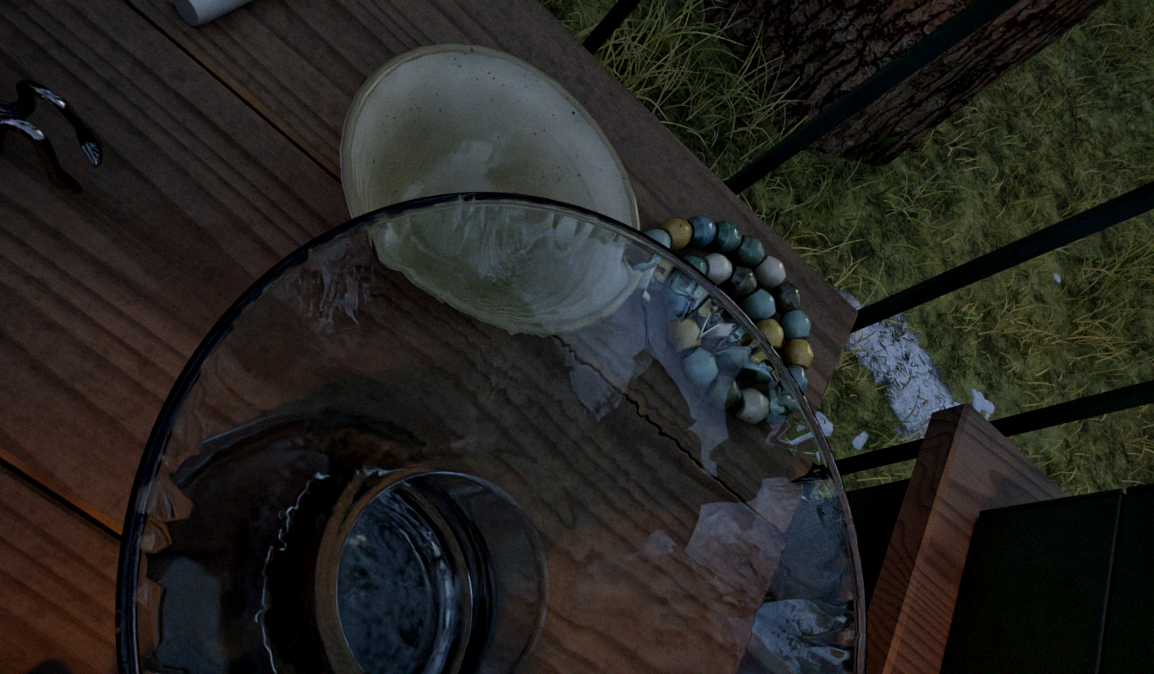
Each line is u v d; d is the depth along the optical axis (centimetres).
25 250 29.9
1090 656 31.9
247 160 34.5
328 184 35.9
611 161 36.0
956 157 214.0
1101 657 31.7
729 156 175.6
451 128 36.0
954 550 39.2
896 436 173.8
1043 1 158.9
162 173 32.8
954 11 159.1
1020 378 201.7
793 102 181.3
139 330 30.8
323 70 37.3
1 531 27.4
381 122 32.9
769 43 179.2
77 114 29.1
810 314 47.9
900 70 69.6
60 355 29.5
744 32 181.7
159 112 33.4
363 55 38.5
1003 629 35.4
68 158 31.3
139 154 32.6
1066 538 35.8
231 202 33.7
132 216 31.8
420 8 40.7
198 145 33.7
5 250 29.6
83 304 30.2
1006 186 221.2
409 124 34.5
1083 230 72.7
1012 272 205.9
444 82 34.4
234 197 33.8
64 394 29.2
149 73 33.6
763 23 179.0
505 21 43.0
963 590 38.2
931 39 66.8
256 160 34.7
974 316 200.5
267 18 36.7
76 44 32.6
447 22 41.2
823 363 47.3
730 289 44.3
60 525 28.1
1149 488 34.4
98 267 30.8
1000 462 42.5
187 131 33.7
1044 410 90.2
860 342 179.2
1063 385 208.9
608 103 44.9
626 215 35.7
